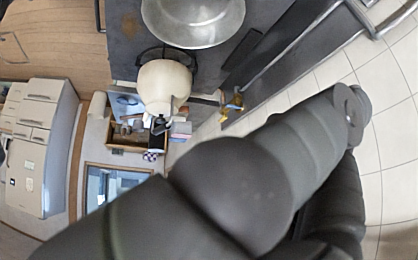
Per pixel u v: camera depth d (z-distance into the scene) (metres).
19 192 1.042
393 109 0.167
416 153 0.111
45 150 1.377
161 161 2.605
